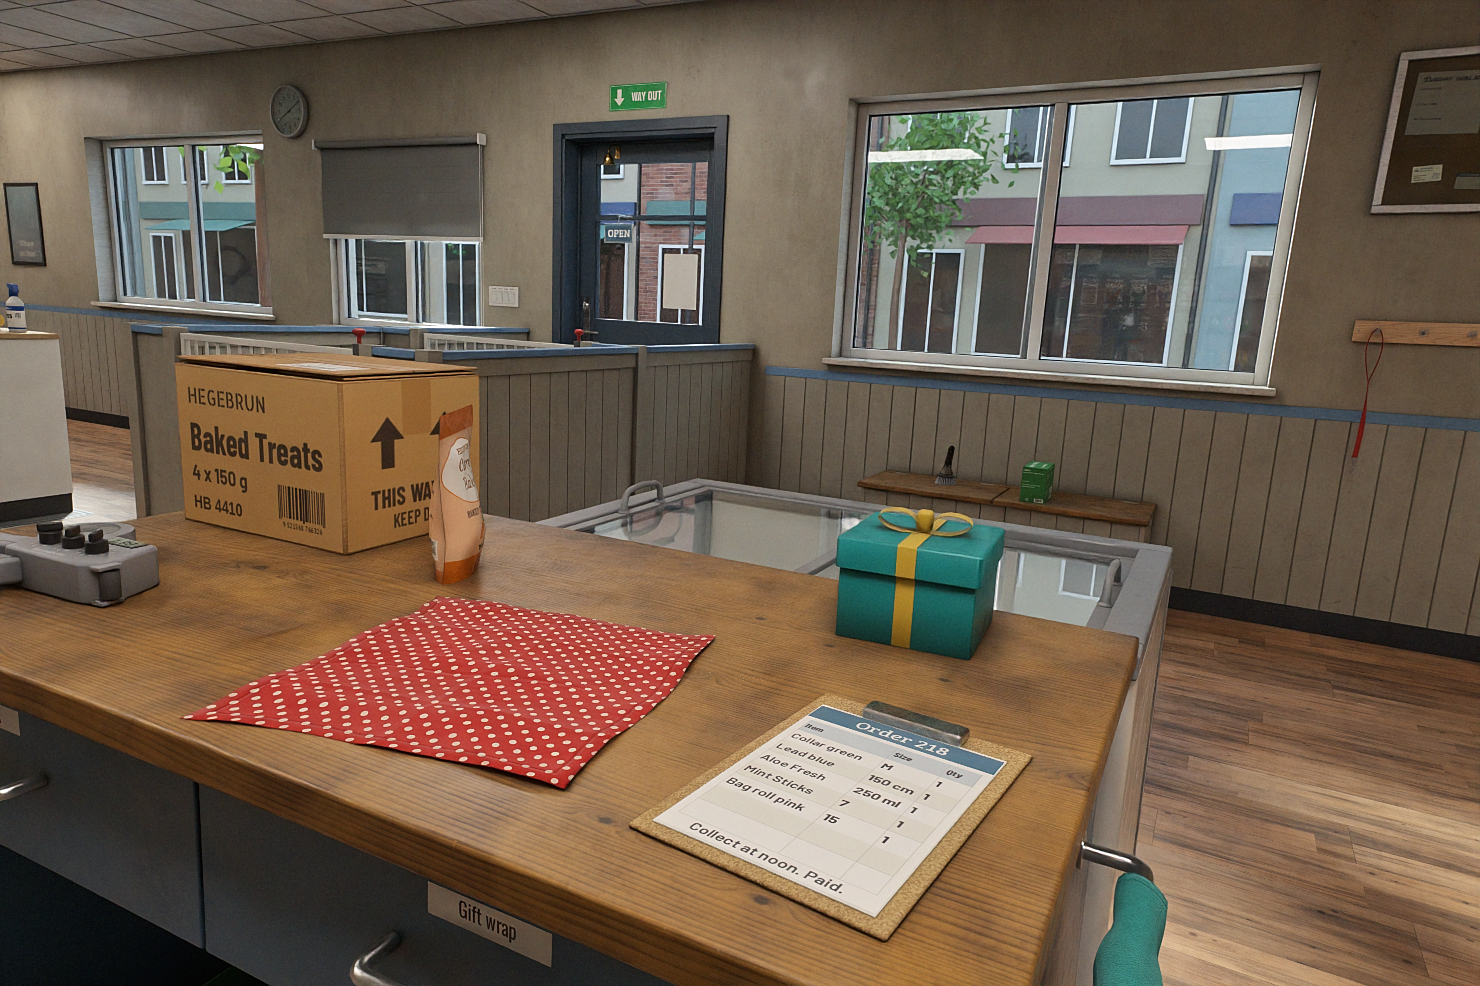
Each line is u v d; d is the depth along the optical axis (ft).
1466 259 11.449
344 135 19.703
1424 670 11.554
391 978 2.086
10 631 2.744
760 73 15.235
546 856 1.755
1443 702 10.584
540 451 11.348
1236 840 7.502
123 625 2.823
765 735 2.256
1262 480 12.734
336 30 18.696
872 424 15.184
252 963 2.325
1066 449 13.840
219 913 2.361
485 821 1.861
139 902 2.526
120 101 22.899
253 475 3.828
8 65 24.113
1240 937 6.329
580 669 2.631
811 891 1.666
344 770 2.034
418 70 18.529
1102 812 3.491
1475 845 7.667
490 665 2.594
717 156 15.752
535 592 3.300
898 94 14.257
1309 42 11.848
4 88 24.968
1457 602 11.959
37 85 24.303
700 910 1.621
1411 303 11.745
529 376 10.995
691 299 17.027
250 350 10.876
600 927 1.643
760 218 15.599
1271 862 7.228
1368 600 12.385
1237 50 12.199
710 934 1.561
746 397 16.027
